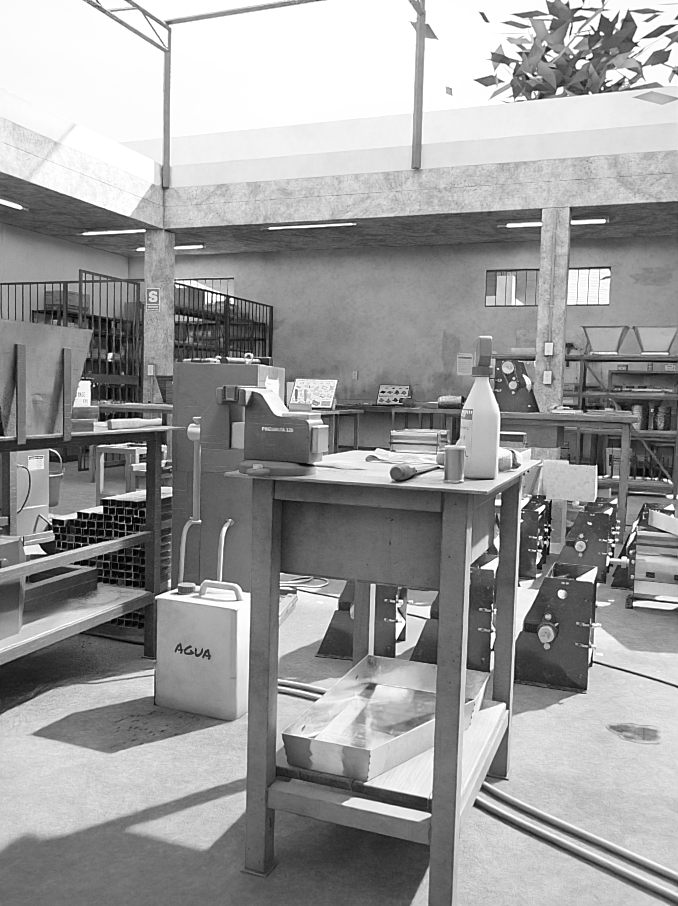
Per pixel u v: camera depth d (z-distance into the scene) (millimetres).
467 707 1833
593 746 2255
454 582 1436
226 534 3004
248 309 12247
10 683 2608
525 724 2394
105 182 8247
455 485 1437
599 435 10534
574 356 8221
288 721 2369
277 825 1801
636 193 7438
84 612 2576
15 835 1733
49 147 7470
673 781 2060
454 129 10978
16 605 2328
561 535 5037
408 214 8217
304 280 11892
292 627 3310
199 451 1639
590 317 10489
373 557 1547
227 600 2414
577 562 4325
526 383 5717
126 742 2200
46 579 2679
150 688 2598
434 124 11072
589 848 1743
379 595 2913
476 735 1826
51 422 2265
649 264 10199
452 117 10978
